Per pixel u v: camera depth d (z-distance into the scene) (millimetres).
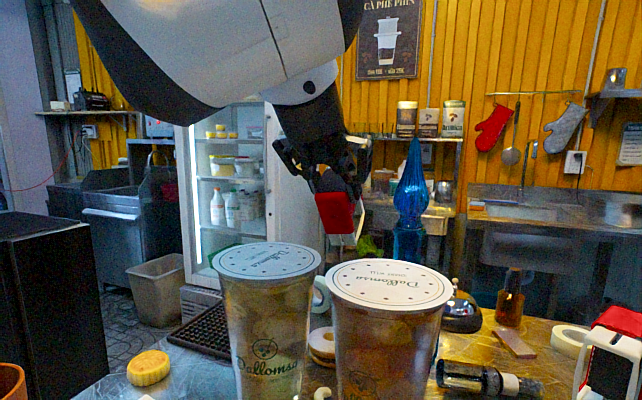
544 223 1459
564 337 449
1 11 2962
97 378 1476
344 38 231
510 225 1474
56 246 1271
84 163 3469
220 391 372
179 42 204
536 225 1435
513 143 1931
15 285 1187
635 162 1788
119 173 2745
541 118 1923
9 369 264
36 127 3266
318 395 354
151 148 3006
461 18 1982
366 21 2157
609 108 1808
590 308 1442
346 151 443
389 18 2103
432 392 375
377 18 2129
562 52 1837
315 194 474
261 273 279
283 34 214
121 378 389
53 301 1281
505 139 1997
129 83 211
